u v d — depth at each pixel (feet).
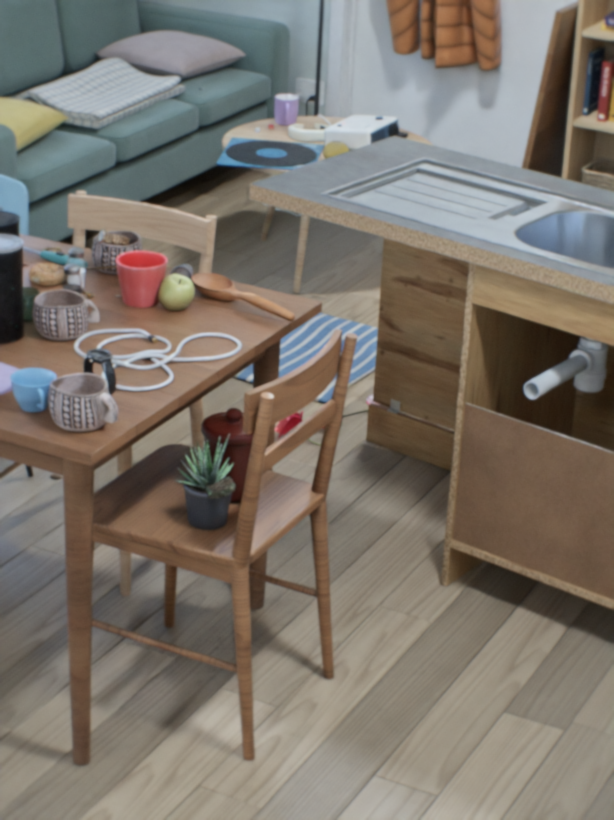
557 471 13.409
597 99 21.805
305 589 12.874
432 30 22.790
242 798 11.727
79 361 11.883
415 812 11.678
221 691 12.860
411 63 23.428
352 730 12.499
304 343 18.711
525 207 14.255
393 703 12.828
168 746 12.214
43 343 12.128
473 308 13.406
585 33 20.920
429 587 14.346
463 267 15.546
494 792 11.913
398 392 16.391
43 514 15.121
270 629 13.657
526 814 11.705
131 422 11.077
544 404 14.815
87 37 22.689
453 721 12.655
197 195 23.041
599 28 21.100
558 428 15.158
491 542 13.984
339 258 21.154
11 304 11.994
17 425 10.958
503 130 23.179
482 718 12.705
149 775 11.901
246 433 11.166
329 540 14.968
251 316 12.745
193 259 20.885
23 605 13.779
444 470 16.249
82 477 11.038
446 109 23.436
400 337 16.187
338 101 23.769
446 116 23.471
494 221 13.777
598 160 22.174
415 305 15.978
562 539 13.570
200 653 12.025
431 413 16.239
